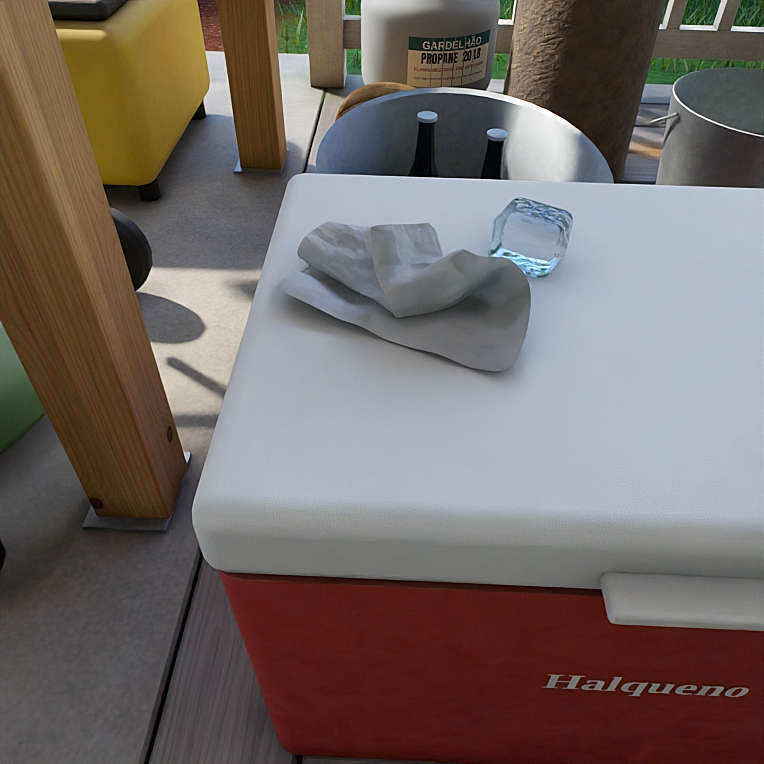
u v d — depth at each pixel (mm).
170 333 1055
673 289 482
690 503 347
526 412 392
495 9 1431
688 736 539
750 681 456
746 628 341
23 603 727
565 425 385
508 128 1173
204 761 619
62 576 751
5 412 793
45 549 775
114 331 624
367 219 545
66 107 519
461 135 1215
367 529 341
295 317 453
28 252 539
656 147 1561
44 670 676
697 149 1054
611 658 439
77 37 1105
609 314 460
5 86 446
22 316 586
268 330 442
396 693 499
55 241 530
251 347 431
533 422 387
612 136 1332
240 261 1200
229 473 357
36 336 602
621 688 471
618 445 375
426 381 410
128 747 626
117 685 666
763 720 507
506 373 416
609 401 400
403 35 1402
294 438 375
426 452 369
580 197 576
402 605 398
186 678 672
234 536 347
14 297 572
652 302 471
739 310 466
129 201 1346
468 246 519
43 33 482
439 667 461
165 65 1305
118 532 793
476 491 351
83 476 747
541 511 343
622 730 535
